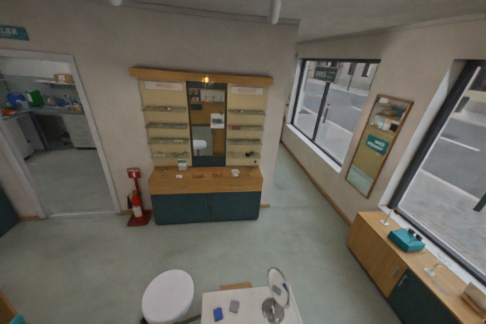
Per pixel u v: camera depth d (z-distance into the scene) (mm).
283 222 3156
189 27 2147
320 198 3781
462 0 1422
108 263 2428
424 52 2155
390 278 2142
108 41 2124
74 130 4681
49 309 2017
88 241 2682
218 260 2513
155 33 2136
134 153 2707
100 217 3051
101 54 2167
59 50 2117
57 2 1956
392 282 2122
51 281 2240
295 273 2437
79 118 4572
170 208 2768
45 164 4270
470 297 1715
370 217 2482
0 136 2413
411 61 2281
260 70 2422
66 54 2137
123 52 2179
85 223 2942
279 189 3949
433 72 2068
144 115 2495
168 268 2395
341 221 3278
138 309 2031
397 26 2426
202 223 3030
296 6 1683
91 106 2383
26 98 4807
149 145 2680
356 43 3101
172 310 1524
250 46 2295
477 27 1761
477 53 1756
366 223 2414
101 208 3217
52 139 5276
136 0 1958
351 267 2573
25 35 2031
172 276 1737
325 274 2460
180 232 2861
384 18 2044
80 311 2008
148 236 2780
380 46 2678
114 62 2211
